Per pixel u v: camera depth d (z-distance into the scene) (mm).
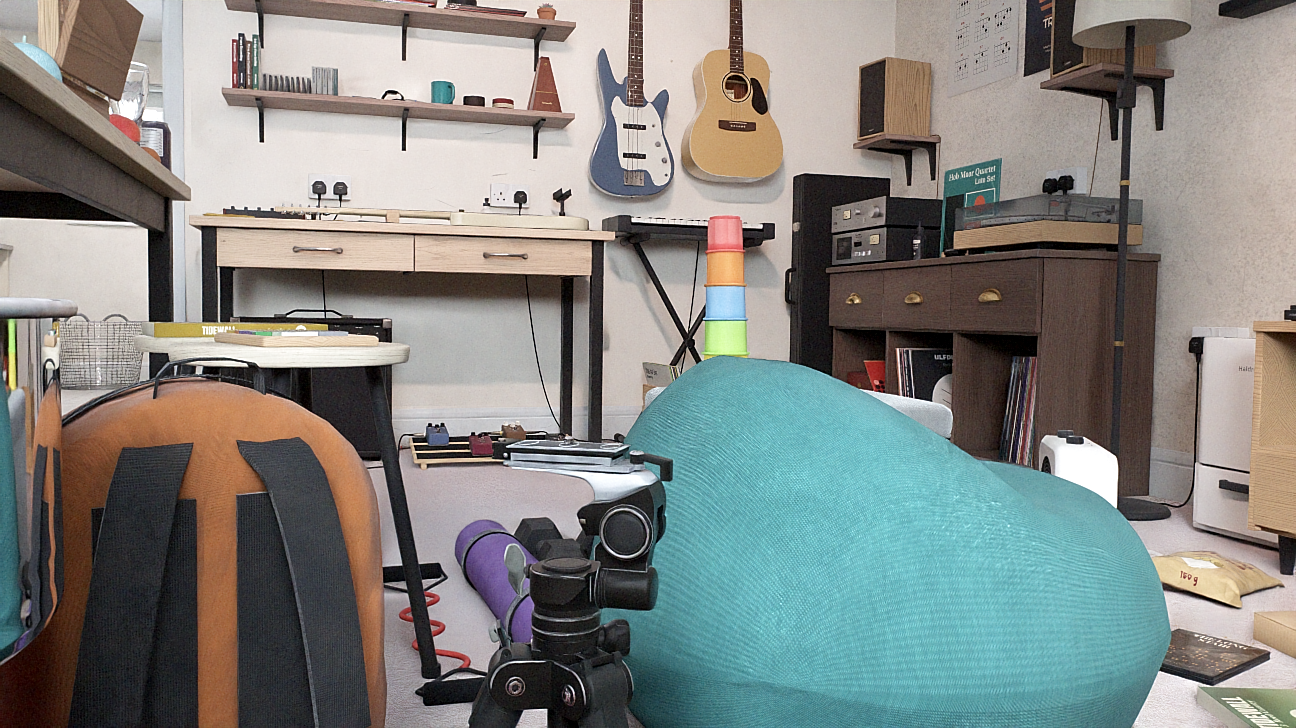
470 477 3074
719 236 1980
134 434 739
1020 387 2905
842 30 4204
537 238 3309
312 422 821
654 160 3840
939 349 3548
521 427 3501
